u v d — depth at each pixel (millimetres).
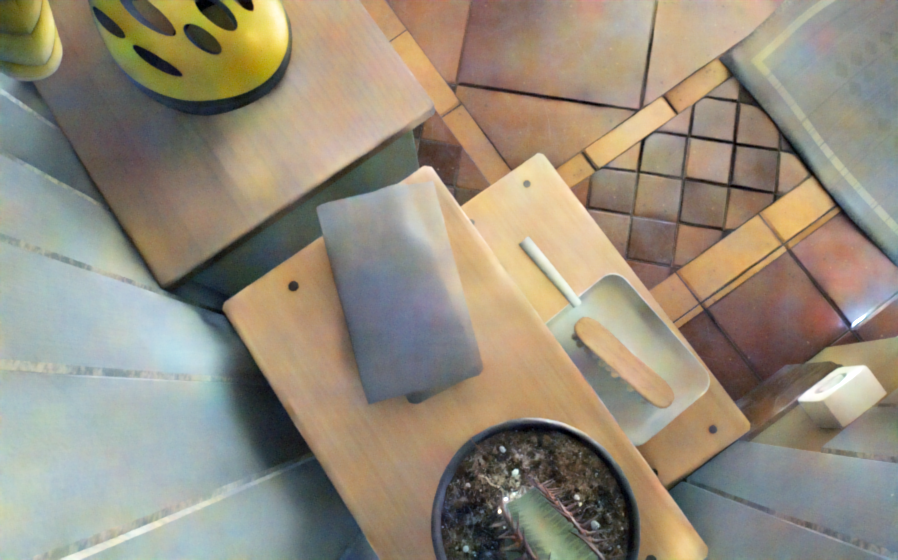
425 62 1212
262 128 721
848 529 542
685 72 1189
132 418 462
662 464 843
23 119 642
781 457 779
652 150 1170
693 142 1169
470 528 489
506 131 1186
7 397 347
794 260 1135
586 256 887
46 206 559
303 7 741
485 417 625
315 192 723
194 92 677
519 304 640
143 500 408
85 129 729
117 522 368
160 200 713
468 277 646
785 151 1162
